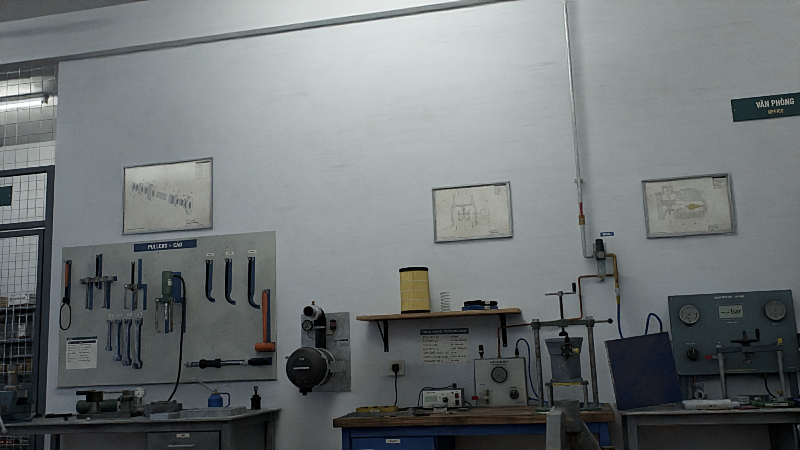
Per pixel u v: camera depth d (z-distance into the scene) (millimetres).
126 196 4767
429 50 4471
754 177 3960
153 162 4766
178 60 4840
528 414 3433
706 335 3822
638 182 4087
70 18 4989
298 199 4510
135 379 4540
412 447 3566
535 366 4058
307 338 4358
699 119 4067
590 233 4101
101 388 4605
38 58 4996
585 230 4110
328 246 4422
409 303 4067
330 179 4484
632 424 3367
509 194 4220
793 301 3828
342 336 4314
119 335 4608
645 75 4167
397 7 4482
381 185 4408
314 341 4346
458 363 4151
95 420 3927
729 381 3836
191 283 4556
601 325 4015
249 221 4558
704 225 3974
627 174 4106
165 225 4675
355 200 4429
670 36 4169
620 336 3926
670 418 3340
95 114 4915
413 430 3577
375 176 4424
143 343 4565
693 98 4091
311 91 4600
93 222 4795
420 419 3534
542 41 4326
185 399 4473
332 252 4411
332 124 4536
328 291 4380
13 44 5058
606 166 4137
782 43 4032
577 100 4229
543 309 4094
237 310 4463
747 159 3981
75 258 4759
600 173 4139
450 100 4394
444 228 4281
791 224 3885
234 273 4504
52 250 4830
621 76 4195
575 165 4176
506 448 4026
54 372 4692
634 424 3366
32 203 7742
